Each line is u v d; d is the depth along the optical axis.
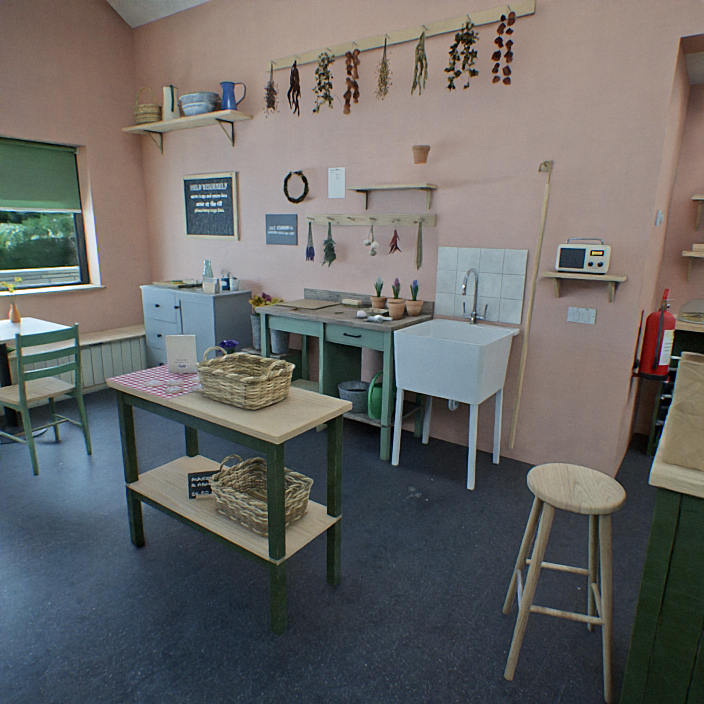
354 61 3.342
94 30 4.439
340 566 2.130
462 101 3.076
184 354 2.268
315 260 3.961
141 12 4.474
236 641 1.831
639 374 2.966
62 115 4.334
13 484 2.901
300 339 4.207
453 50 2.933
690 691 1.283
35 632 1.858
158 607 1.988
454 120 3.126
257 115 4.028
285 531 1.942
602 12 2.585
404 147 3.351
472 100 3.041
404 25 3.198
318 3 3.524
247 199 4.260
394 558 2.303
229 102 3.959
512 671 1.685
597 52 2.629
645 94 2.545
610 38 2.586
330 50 3.514
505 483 2.995
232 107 3.971
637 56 2.535
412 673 1.711
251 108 4.050
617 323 2.811
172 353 2.260
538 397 3.143
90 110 4.513
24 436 3.523
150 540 2.407
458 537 2.466
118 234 4.897
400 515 2.646
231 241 4.466
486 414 3.366
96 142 4.597
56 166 4.507
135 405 2.147
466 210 3.188
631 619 1.962
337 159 3.671
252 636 1.855
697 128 3.234
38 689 1.632
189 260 4.847
